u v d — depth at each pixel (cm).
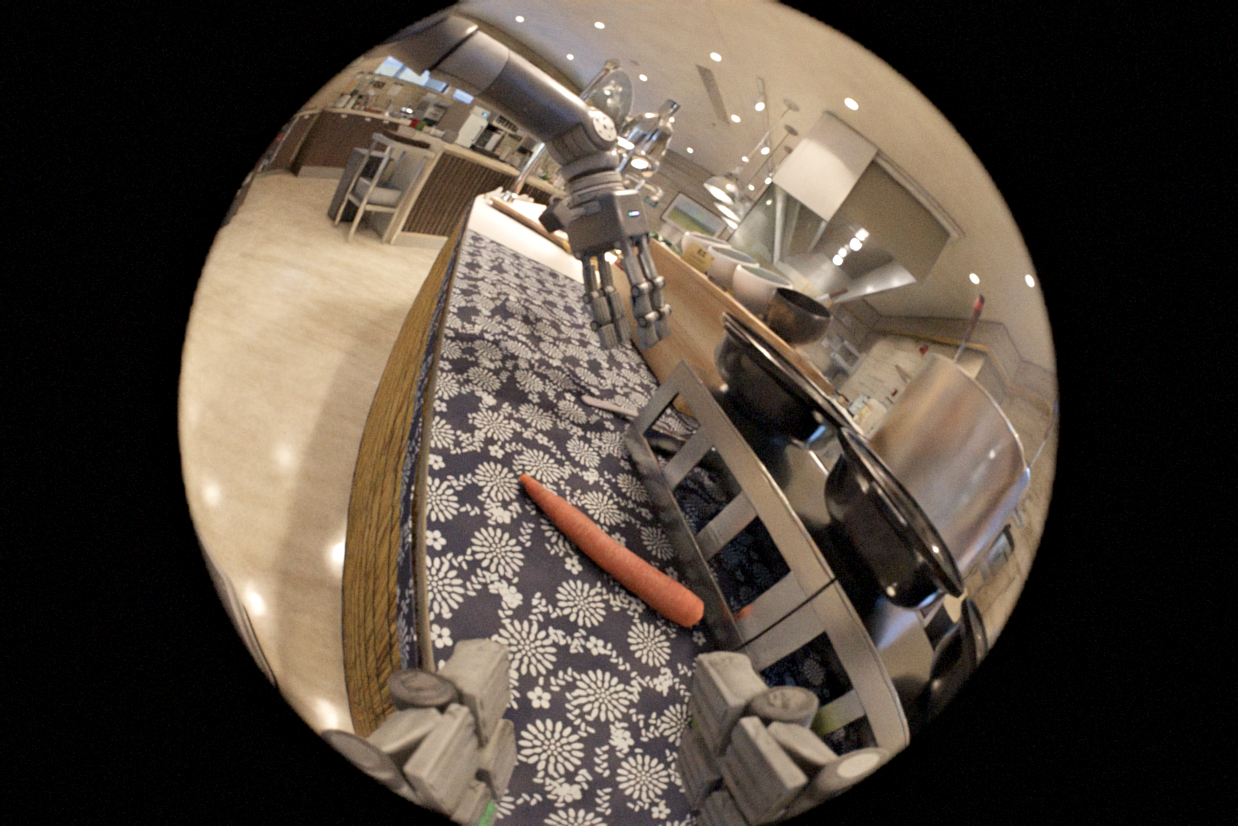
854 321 680.8
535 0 190.1
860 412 360.7
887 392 420.3
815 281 595.8
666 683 22.9
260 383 99.9
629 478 41.3
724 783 5.8
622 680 21.4
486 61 23.6
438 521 23.4
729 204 296.5
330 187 276.8
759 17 108.3
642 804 13.2
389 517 30.2
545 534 28.5
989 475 33.3
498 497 28.5
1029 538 101.9
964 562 36.2
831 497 26.6
